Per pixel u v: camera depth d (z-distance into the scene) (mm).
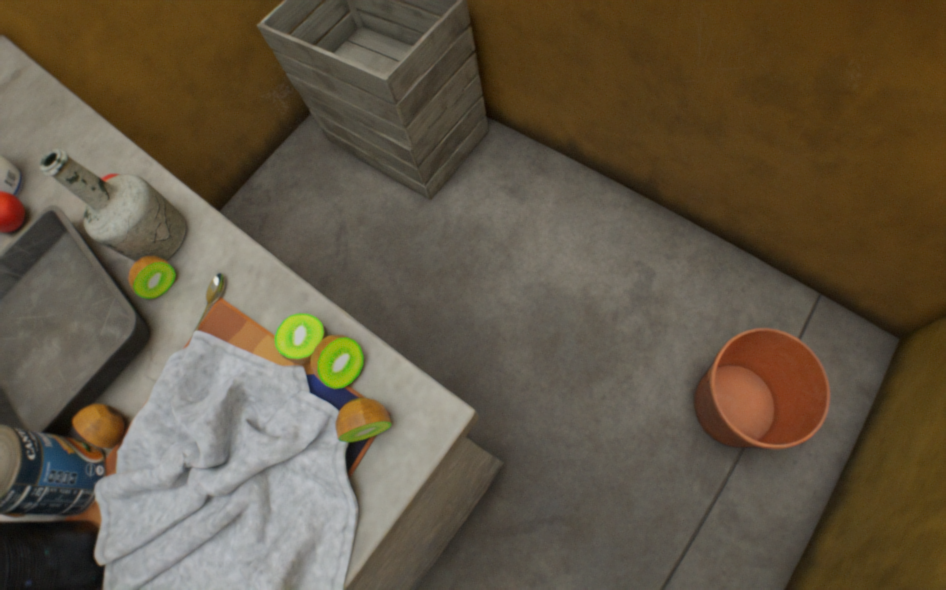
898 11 695
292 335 539
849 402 1234
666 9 971
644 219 1524
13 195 700
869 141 903
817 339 1310
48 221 662
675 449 1258
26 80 876
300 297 596
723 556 1142
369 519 488
